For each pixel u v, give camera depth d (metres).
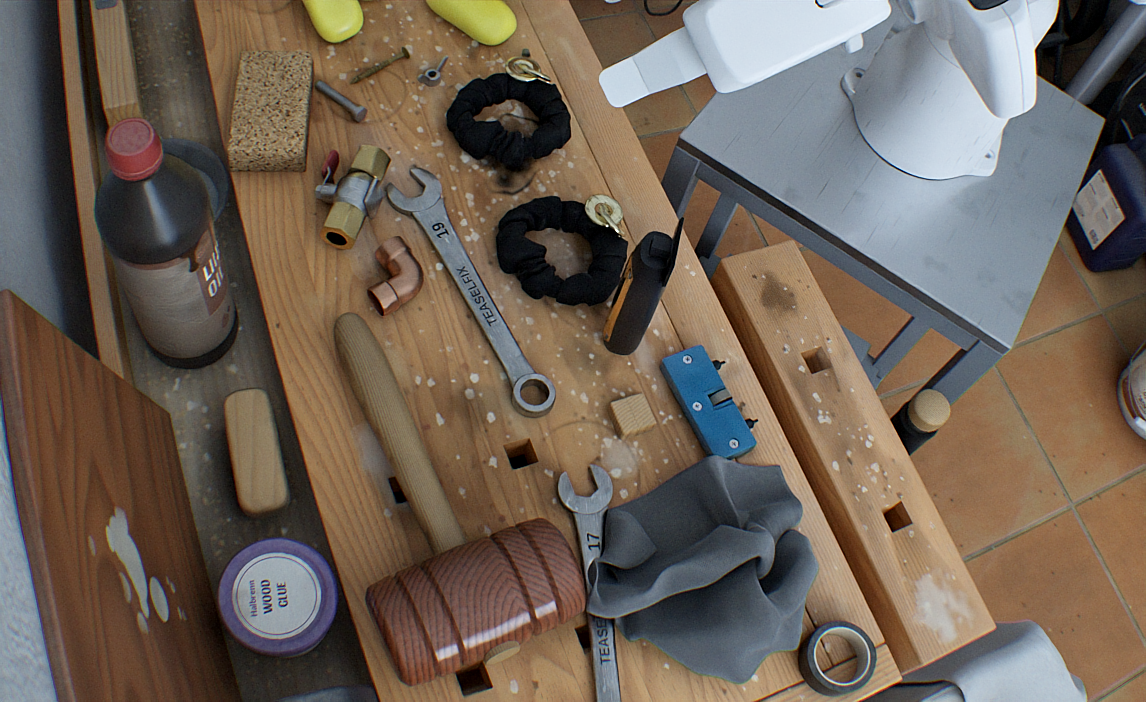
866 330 1.884
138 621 0.535
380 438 0.686
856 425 0.793
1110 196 1.979
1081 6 2.267
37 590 0.453
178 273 0.647
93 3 0.859
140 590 0.555
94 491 0.551
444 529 0.647
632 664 0.660
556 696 0.639
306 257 0.781
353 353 0.716
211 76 0.857
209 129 0.882
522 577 0.610
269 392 0.763
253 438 0.706
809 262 1.944
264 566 0.634
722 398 0.766
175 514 0.662
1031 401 1.866
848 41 0.446
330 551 0.695
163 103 0.887
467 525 0.692
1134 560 1.718
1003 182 1.058
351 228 0.771
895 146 1.026
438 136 0.868
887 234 0.988
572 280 0.787
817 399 0.799
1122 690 1.575
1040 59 2.238
